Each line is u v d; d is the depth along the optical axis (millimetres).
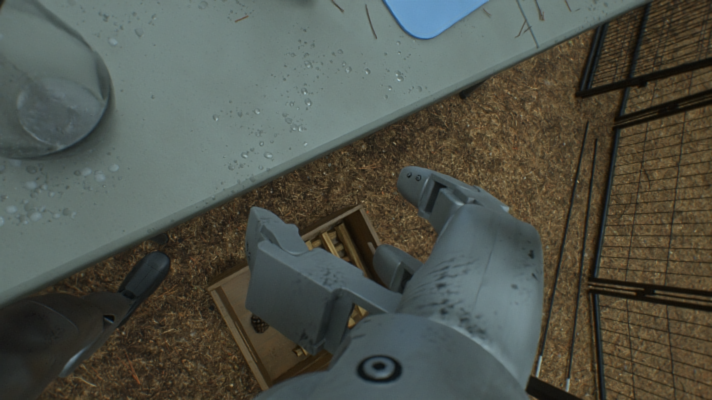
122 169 260
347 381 63
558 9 419
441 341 76
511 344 90
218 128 285
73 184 250
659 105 1348
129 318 878
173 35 280
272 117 299
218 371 936
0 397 281
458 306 96
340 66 323
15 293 235
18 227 238
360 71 329
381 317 86
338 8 328
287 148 301
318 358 934
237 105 291
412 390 61
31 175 243
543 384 599
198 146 279
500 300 98
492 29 384
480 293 99
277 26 308
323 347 126
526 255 113
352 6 333
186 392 908
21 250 237
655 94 1609
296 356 965
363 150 1127
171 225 274
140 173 264
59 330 371
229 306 872
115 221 256
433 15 357
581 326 1342
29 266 238
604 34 1500
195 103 281
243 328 929
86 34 261
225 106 288
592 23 437
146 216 262
